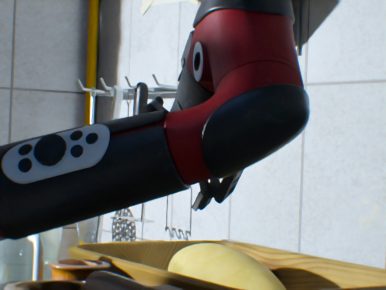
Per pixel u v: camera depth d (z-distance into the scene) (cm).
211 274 132.2
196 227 179.7
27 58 208.8
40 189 90.3
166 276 119.3
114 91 190.0
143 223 197.0
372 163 139.7
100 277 96.0
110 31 212.9
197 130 88.1
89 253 137.3
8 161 91.6
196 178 90.7
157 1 195.1
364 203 140.9
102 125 91.2
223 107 87.8
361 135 142.0
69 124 214.2
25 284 115.8
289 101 88.2
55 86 212.3
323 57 150.1
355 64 143.7
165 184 90.0
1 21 205.7
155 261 152.6
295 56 93.1
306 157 152.7
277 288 127.0
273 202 159.7
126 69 205.8
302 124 89.8
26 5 208.5
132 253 150.9
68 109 214.0
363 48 142.3
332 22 148.5
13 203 90.8
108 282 94.2
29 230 93.0
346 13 145.8
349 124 144.3
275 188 159.4
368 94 141.0
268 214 160.7
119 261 129.9
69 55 214.0
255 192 164.1
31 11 209.2
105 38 214.9
